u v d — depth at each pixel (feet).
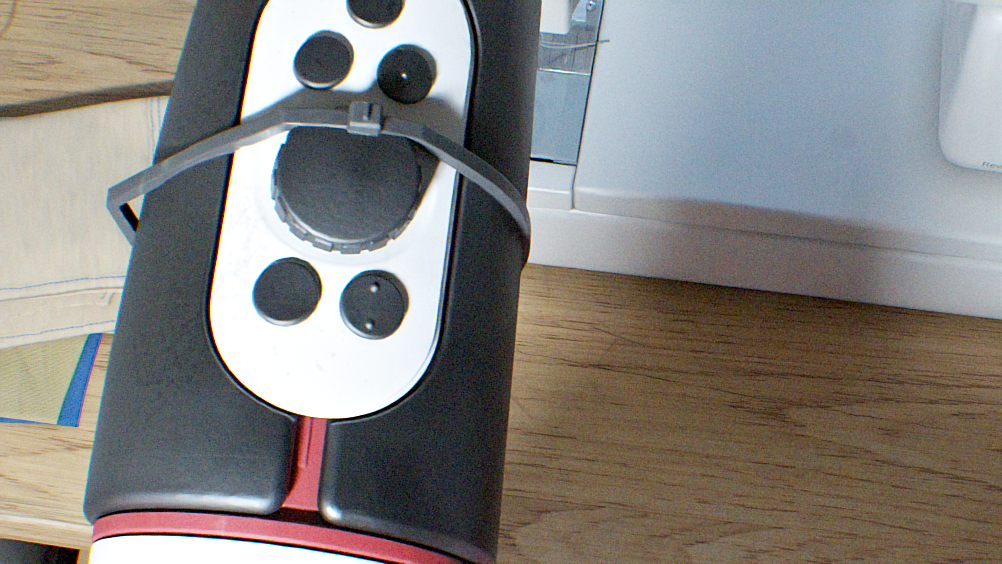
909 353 3.434
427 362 1.356
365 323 1.326
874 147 3.296
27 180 3.392
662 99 3.317
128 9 3.698
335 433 1.307
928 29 3.423
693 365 3.398
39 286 3.306
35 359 3.325
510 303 1.453
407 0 1.394
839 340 3.438
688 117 3.302
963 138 3.184
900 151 3.295
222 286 1.329
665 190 3.231
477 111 1.420
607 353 3.400
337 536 1.301
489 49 1.438
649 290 3.464
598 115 3.294
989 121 3.130
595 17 3.393
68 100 3.590
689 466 3.308
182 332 1.331
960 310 3.427
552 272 3.470
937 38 3.414
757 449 3.330
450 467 1.358
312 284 1.321
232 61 1.394
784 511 3.279
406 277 1.353
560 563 3.212
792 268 3.365
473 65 1.423
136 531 1.316
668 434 3.334
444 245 1.378
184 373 1.319
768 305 3.463
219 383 1.308
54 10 3.690
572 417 3.338
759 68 3.360
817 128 3.307
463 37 1.416
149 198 1.420
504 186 1.426
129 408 1.340
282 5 1.389
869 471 3.322
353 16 1.375
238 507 1.287
